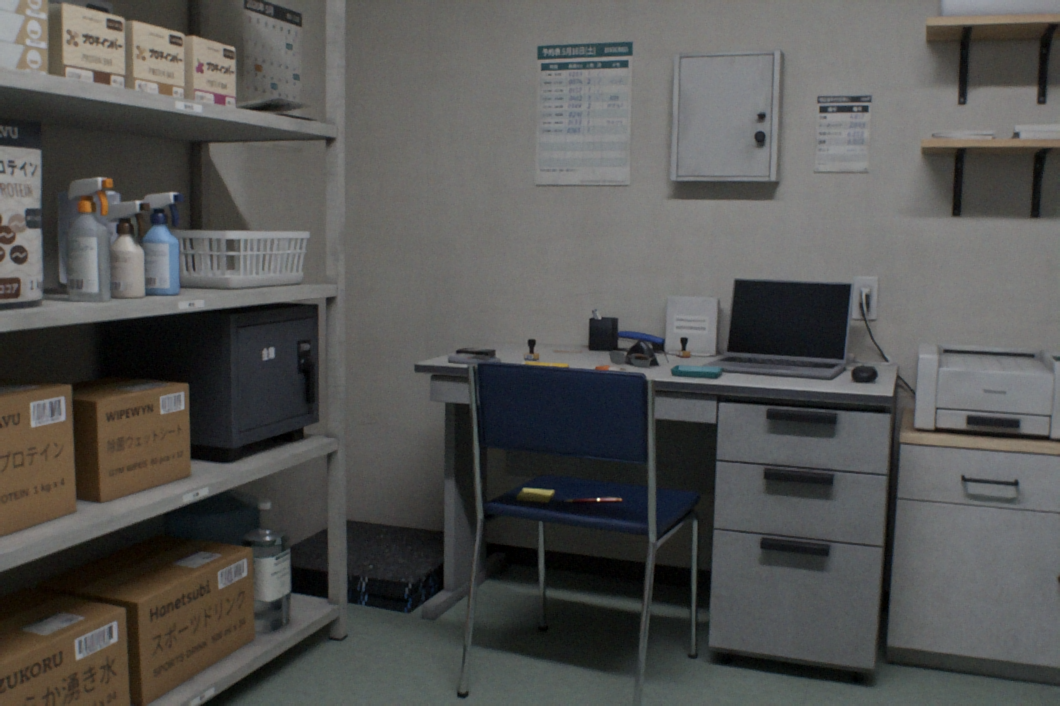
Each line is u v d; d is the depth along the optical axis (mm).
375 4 3363
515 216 3270
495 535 3407
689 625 2879
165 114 2052
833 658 2480
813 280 2975
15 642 1849
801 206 2965
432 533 3404
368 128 3416
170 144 2661
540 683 2493
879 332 2926
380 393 3501
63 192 2051
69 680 1906
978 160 2789
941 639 2537
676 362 2866
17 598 2068
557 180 3204
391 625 2843
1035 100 2724
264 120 2288
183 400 2195
